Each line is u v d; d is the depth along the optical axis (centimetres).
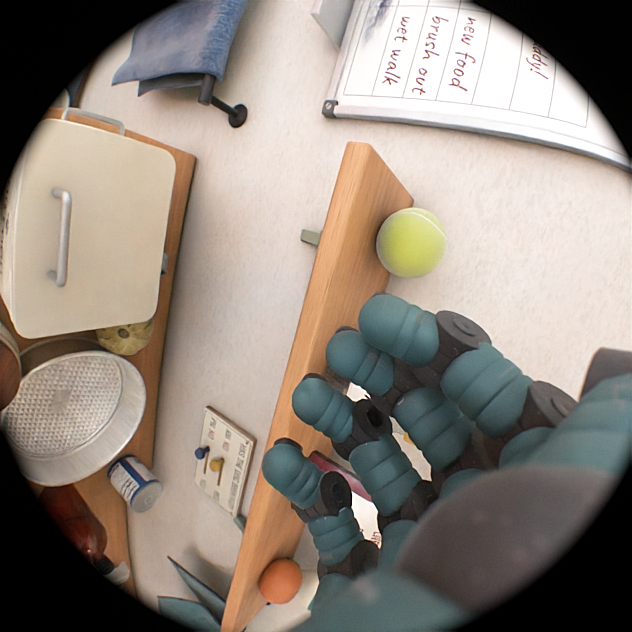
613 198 26.3
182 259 57.9
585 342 28.9
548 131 27.5
